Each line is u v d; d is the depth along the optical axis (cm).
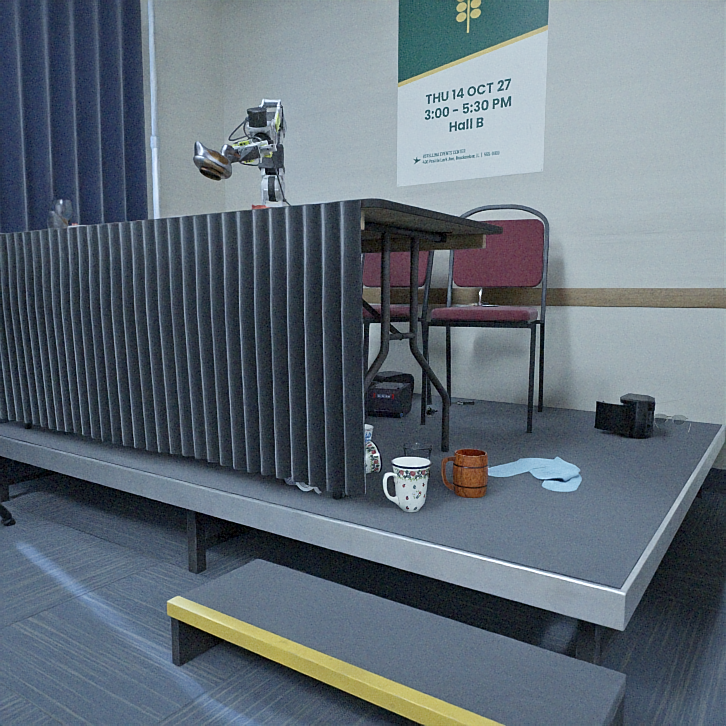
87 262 204.5
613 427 238.7
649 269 278.5
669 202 271.6
